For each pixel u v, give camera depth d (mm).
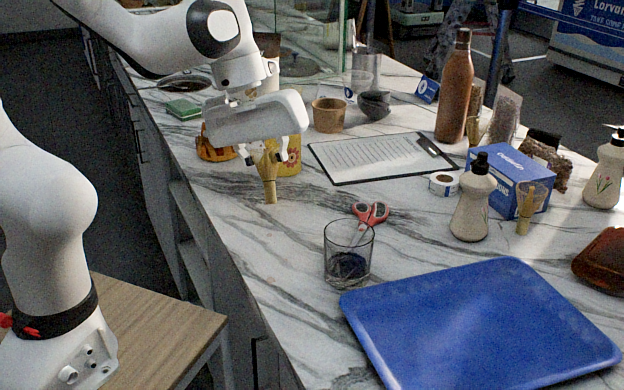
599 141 3632
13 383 793
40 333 807
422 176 1269
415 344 815
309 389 745
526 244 1043
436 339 824
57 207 667
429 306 887
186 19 799
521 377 765
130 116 2327
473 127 1331
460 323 854
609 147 1107
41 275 766
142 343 950
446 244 1039
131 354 928
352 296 883
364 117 1566
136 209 2824
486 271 956
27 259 738
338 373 769
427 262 990
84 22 777
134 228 2676
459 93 1344
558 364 786
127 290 1068
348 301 873
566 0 4631
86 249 2524
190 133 1453
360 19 4512
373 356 771
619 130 1090
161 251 2520
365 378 762
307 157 1343
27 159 693
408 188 1220
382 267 976
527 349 810
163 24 823
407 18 5582
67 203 674
